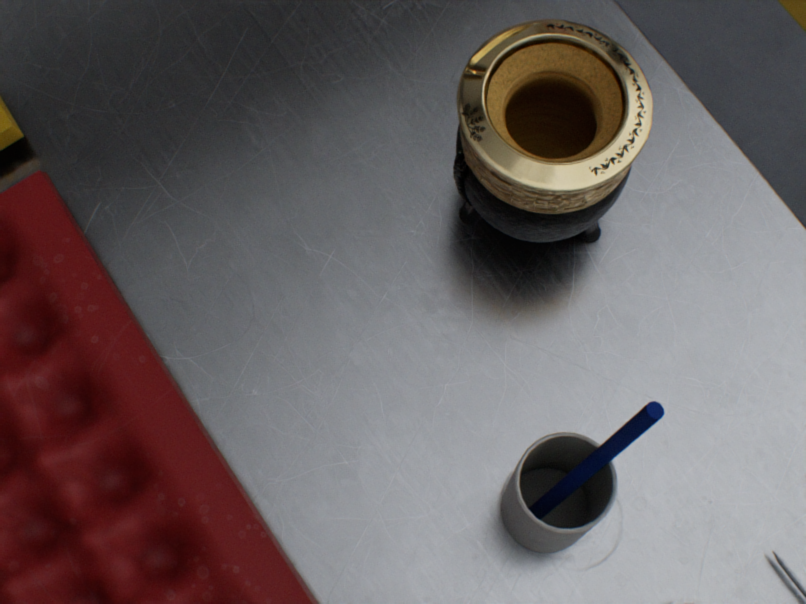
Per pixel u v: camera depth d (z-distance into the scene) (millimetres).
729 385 637
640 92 567
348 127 686
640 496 619
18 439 617
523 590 605
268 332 649
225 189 675
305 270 660
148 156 683
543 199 566
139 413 608
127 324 623
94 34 709
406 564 610
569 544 585
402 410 635
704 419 631
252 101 693
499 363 642
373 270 659
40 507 610
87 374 622
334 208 671
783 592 602
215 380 641
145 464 606
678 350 643
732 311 649
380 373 641
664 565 607
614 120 569
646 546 611
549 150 654
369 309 652
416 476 624
